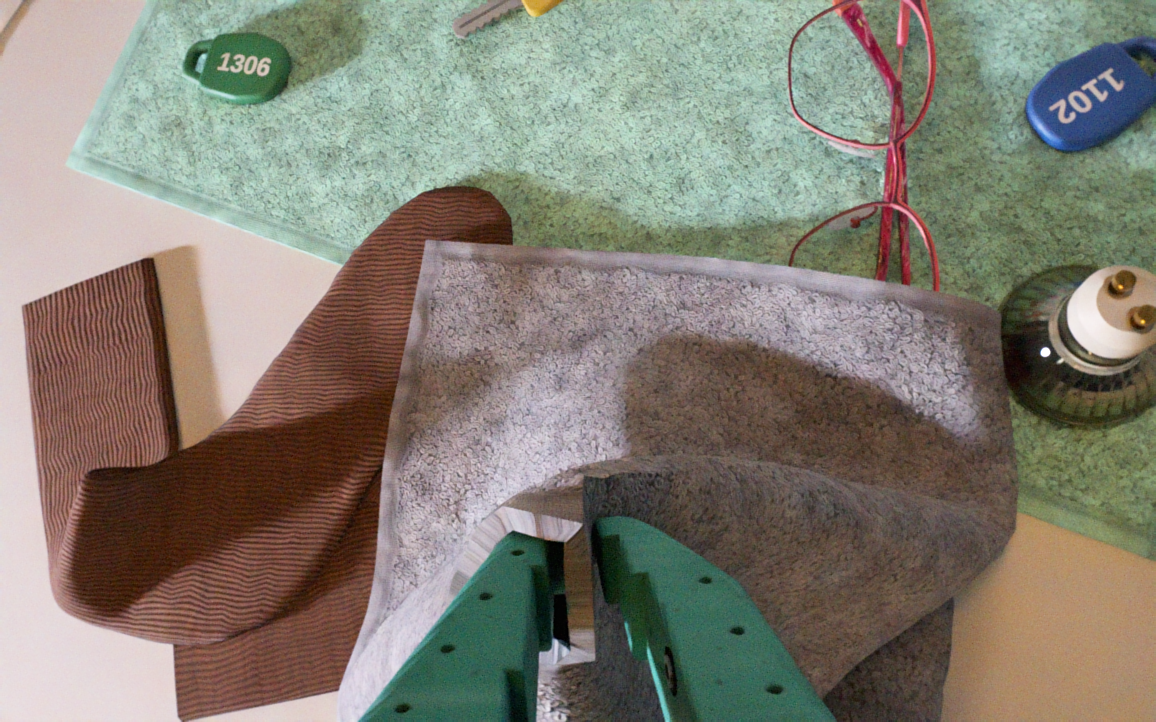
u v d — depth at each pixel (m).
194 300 0.380
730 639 0.112
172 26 0.410
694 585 0.122
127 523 0.345
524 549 0.131
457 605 0.121
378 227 0.363
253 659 0.336
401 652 0.218
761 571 0.199
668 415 0.303
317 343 0.356
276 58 0.386
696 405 0.307
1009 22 0.329
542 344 0.332
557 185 0.353
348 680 0.289
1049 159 0.316
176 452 0.354
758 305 0.314
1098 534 0.287
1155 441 0.289
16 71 0.429
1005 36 0.329
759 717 0.101
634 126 0.351
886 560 0.221
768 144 0.338
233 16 0.404
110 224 0.398
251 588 0.339
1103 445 0.292
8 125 0.423
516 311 0.338
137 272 0.385
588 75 0.361
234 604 0.339
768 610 0.218
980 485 0.284
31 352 0.387
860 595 0.228
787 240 0.329
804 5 0.348
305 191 0.376
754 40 0.349
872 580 0.224
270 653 0.335
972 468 0.285
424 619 0.203
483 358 0.336
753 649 0.111
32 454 0.380
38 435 0.377
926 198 0.321
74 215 0.403
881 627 0.249
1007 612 0.291
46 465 0.373
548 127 0.359
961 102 0.327
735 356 0.313
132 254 0.392
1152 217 0.304
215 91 0.390
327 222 0.371
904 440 0.293
